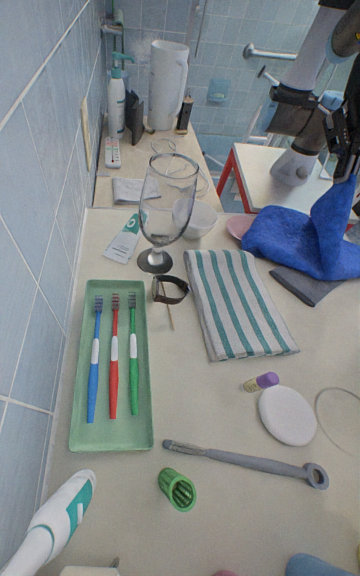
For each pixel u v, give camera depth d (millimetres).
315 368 329
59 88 279
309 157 661
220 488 246
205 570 212
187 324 353
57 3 267
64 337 314
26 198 186
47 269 240
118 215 485
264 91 1693
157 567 211
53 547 104
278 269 419
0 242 147
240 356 314
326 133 354
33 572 86
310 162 671
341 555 225
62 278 302
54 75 258
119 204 582
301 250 434
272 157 814
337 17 459
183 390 299
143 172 678
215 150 1980
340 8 446
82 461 250
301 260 412
